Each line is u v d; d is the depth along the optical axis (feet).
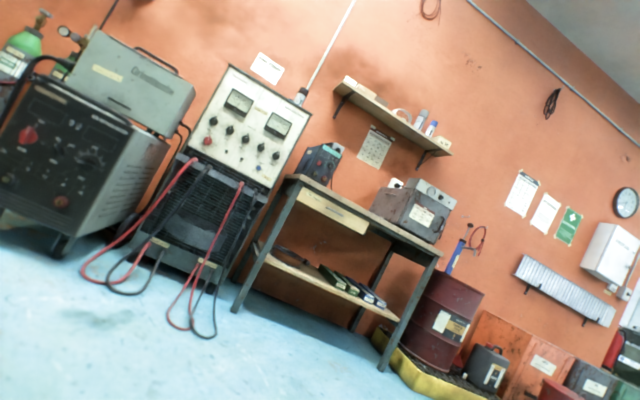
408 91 7.917
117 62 4.692
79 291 3.814
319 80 7.324
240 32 6.814
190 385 3.219
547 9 8.568
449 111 8.254
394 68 7.779
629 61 8.819
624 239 9.524
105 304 3.824
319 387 4.469
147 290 4.679
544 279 9.230
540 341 7.471
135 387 2.845
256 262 5.445
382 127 7.805
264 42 6.954
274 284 7.382
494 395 7.136
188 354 3.695
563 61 9.094
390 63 7.743
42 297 3.379
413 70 7.912
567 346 9.899
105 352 3.072
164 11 6.417
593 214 9.798
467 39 8.244
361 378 5.476
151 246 5.298
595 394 8.089
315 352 5.560
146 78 4.810
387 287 8.143
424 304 7.073
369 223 6.034
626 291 10.145
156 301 4.502
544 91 8.994
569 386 7.838
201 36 6.623
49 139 3.871
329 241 7.656
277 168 5.744
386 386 5.683
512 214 9.003
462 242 7.756
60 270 4.042
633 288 10.482
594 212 9.803
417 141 7.817
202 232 5.611
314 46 7.240
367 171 7.783
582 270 9.841
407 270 8.259
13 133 3.780
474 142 8.514
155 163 5.721
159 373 3.163
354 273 7.881
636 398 8.486
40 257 4.100
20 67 5.486
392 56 7.744
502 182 8.839
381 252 8.031
